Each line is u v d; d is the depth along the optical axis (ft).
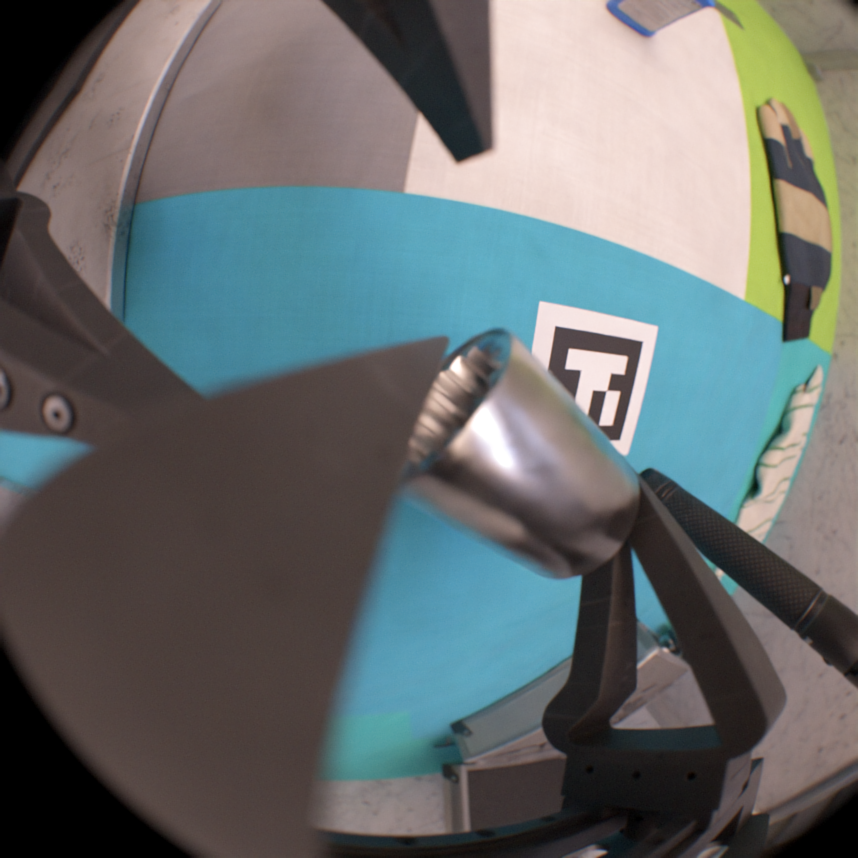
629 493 0.209
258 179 0.301
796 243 0.614
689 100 0.439
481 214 0.414
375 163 0.347
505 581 0.650
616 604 0.204
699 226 0.539
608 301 0.520
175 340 0.322
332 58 0.263
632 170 0.458
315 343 0.398
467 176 0.390
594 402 0.571
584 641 0.200
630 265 0.513
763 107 0.465
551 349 0.511
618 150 0.438
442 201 0.392
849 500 0.900
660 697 1.733
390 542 0.527
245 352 0.367
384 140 0.339
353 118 0.314
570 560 0.196
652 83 0.406
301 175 0.321
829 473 1.042
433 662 0.685
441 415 0.246
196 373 0.347
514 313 0.474
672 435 0.682
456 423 0.256
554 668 0.893
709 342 0.640
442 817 0.872
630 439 0.633
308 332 0.390
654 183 0.478
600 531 0.192
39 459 0.216
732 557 0.423
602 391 0.570
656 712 1.621
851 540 0.836
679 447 0.706
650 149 0.454
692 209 0.521
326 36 0.241
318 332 0.395
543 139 0.400
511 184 0.411
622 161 0.447
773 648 1.069
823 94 0.559
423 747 0.944
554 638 0.817
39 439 0.214
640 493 0.228
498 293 0.458
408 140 0.349
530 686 0.881
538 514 0.171
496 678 0.814
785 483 1.072
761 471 0.896
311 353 0.400
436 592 0.598
